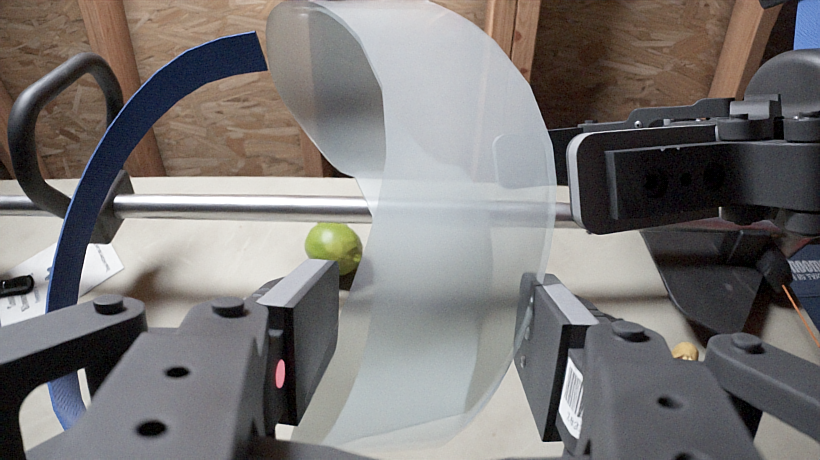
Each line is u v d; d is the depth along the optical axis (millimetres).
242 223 585
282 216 430
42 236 552
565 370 72
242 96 876
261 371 51
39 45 765
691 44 768
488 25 727
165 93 177
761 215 92
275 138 941
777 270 455
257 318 63
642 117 172
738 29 698
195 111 895
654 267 542
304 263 100
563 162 186
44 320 51
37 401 367
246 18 769
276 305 72
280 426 384
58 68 328
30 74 807
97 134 921
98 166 160
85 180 153
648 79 828
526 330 95
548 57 815
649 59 800
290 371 74
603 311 491
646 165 89
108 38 699
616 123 179
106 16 680
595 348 59
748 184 88
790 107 140
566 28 775
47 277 492
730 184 90
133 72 807
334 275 104
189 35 783
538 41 795
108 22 690
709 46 765
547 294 87
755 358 53
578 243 572
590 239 578
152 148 923
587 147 95
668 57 792
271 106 892
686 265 476
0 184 652
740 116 92
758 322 470
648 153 89
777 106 115
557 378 72
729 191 91
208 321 60
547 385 76
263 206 427
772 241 471
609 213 97
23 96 291
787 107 141
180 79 177
